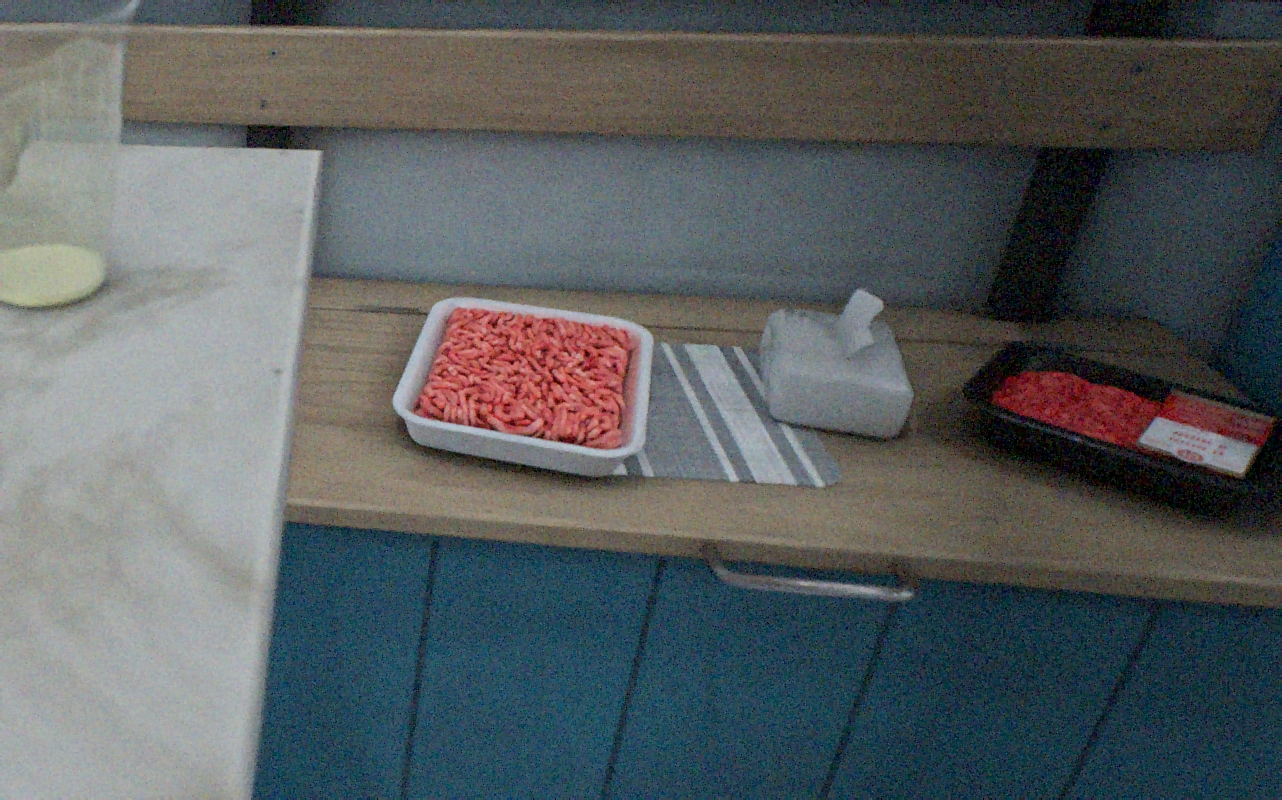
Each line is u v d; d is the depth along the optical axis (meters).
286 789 1.081
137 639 0.353
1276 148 1.030
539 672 0.964
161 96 1.140
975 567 0.825
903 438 0.951
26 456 0.440
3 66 1.155
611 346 1.026
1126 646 0.854
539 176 1.162
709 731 0.960
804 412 0.955
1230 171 1.046
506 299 1.186
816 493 0.892
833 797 0.968
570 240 1.186
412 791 1.053
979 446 0.938
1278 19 0.985
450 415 0.942
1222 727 0.871
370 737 1.032
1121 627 0.848
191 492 0.416
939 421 0.970
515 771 1.019
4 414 0.466
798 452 0.936
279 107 1.123
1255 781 0.887
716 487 0.903
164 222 0.627
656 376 1.044
